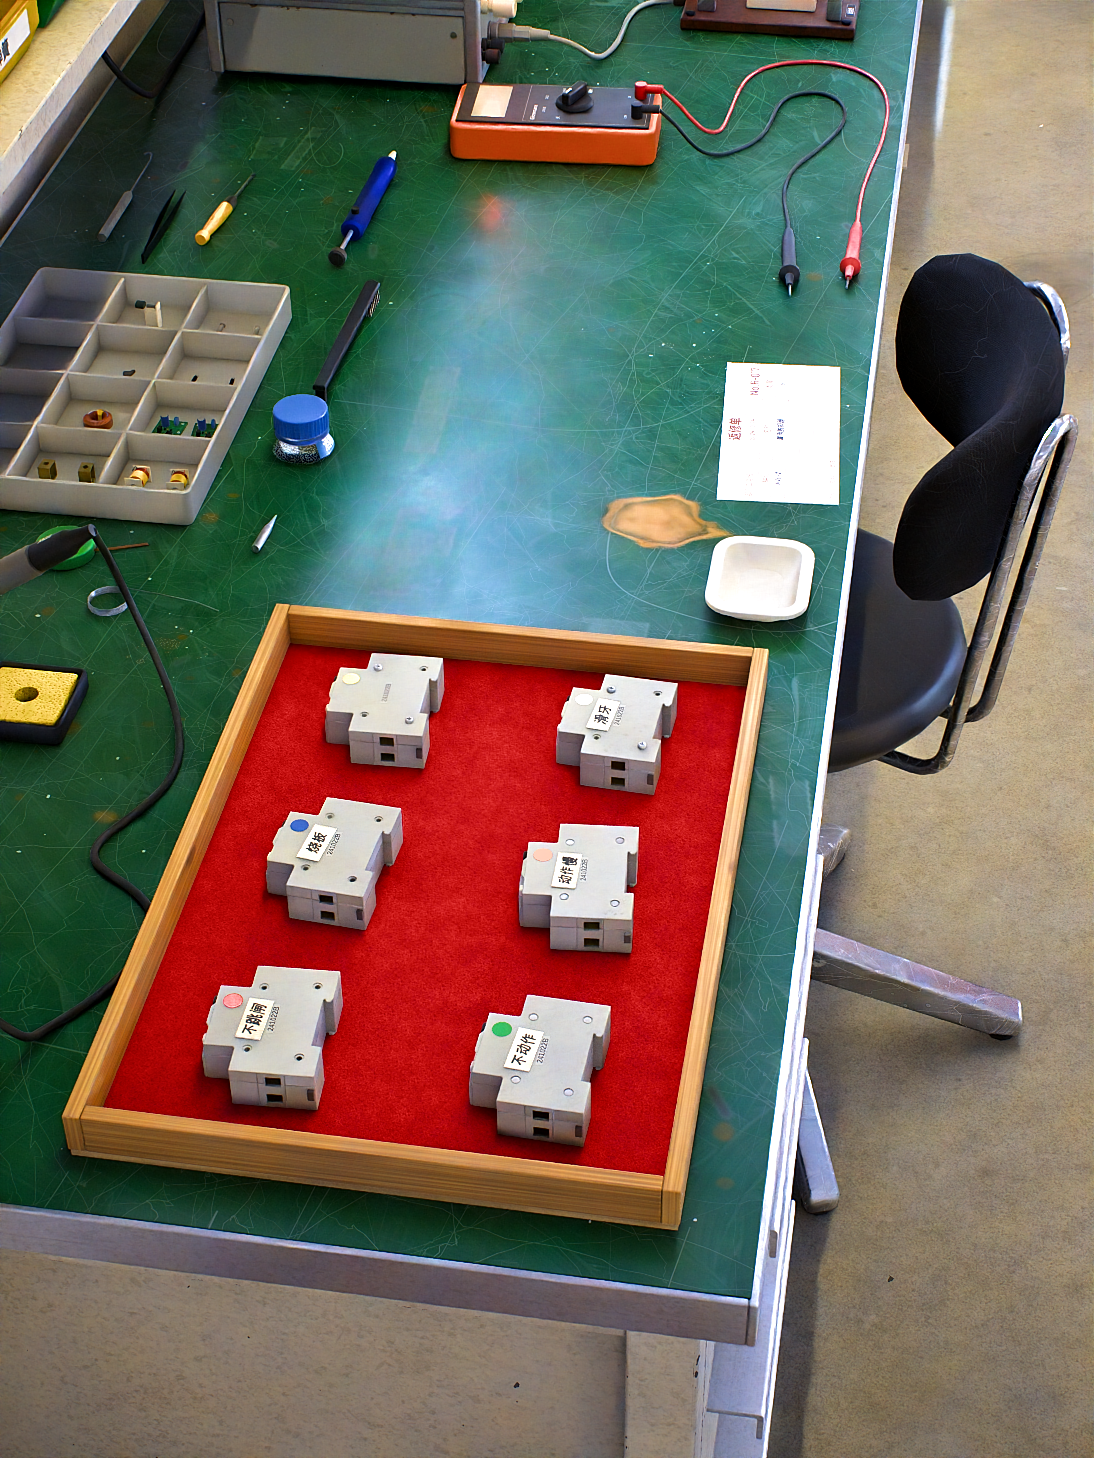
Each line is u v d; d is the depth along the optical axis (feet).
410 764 5.168
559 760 5.173
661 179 7.224
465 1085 4.491
